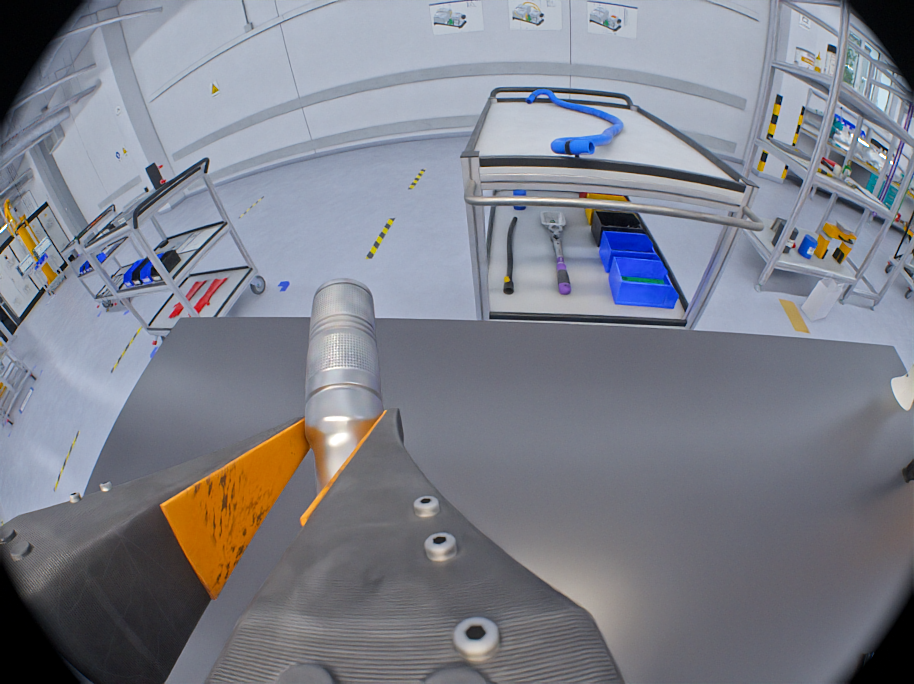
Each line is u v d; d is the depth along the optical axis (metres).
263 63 2.871
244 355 0.523
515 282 0.836
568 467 0.353
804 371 0.376
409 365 0.474
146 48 2.115
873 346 0.367
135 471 0.365
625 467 0.343
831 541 0.199
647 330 0.475
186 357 0.539
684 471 0.325
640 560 0.270
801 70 0.661
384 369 0.474
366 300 0.125
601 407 0.399
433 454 0.381
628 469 0.340
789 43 1.390
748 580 0.218
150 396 0.477
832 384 0.346
